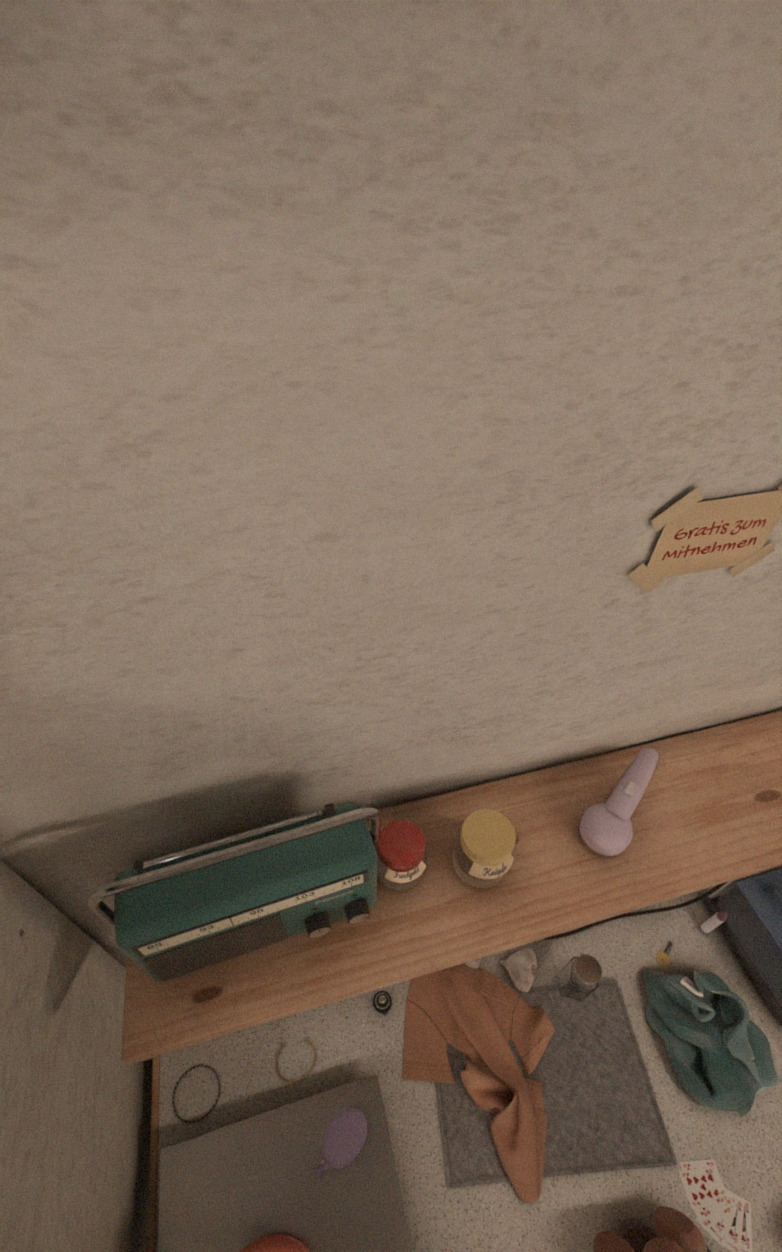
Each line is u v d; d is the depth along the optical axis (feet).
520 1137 2.768
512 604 1.823
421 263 1.058
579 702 2.375
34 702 1.587
